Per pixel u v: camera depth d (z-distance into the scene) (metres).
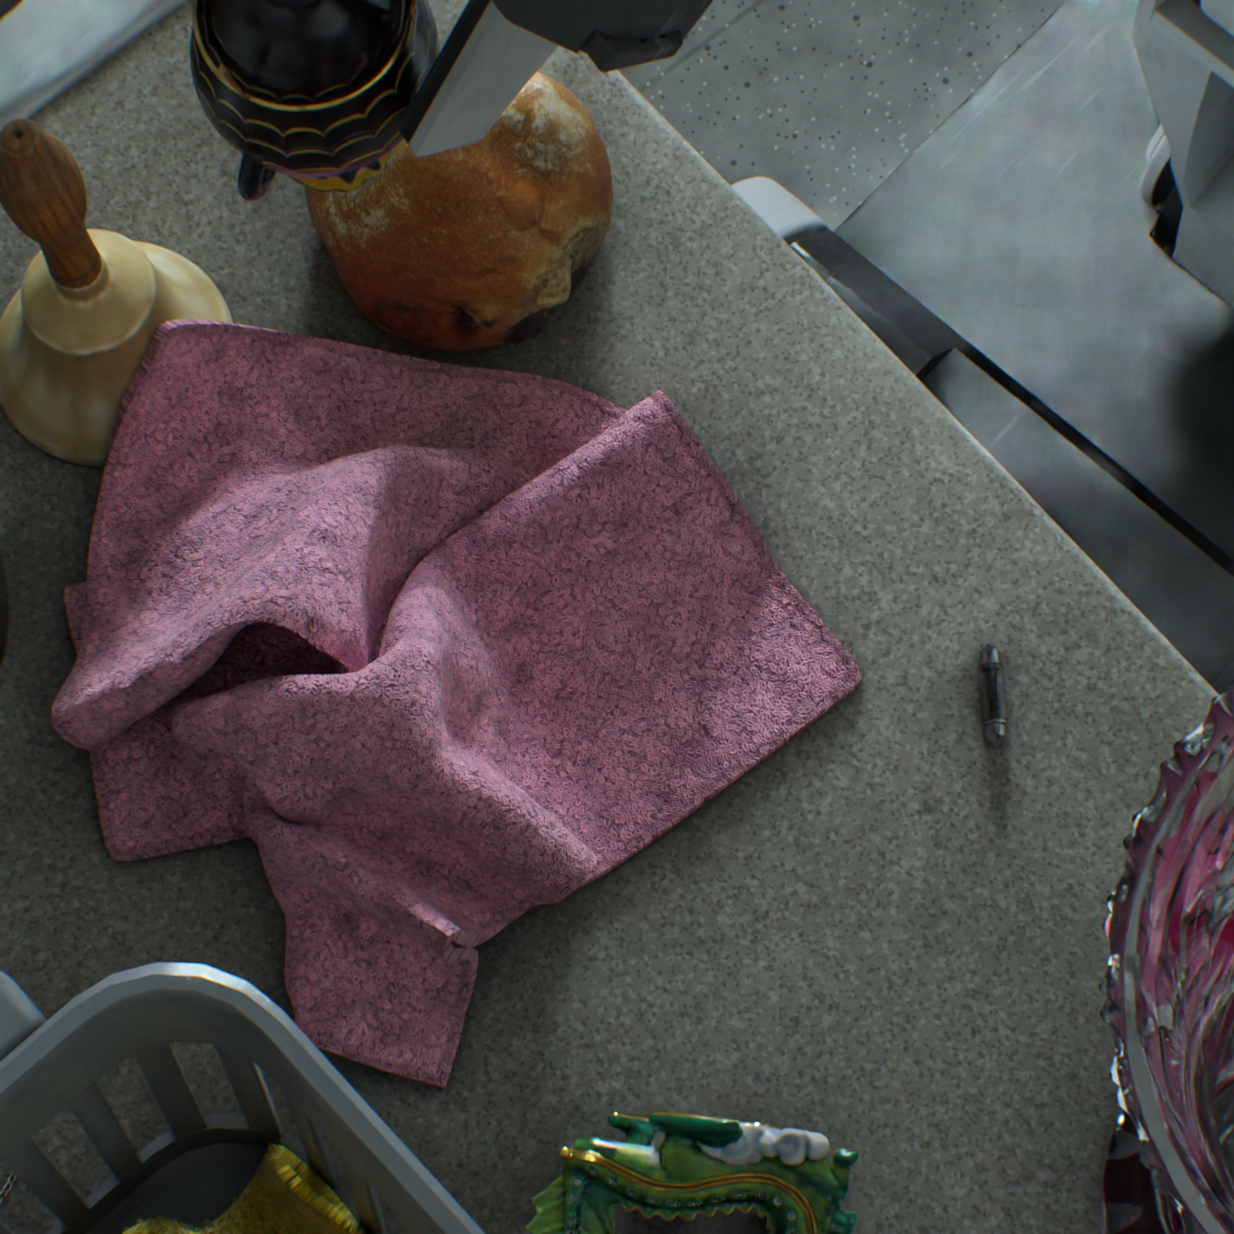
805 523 1.046
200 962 1.004
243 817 1.005
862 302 1.823
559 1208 0.956
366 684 0.956
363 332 1.072
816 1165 0.953
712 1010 0.995
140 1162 0.959
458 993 0.990
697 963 1.000
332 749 0.961
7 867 1.015
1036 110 1.908
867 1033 0.992
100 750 1.022
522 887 0.984
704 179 1.087
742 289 1.074
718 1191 0.950
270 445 1.054
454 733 1.000
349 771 0.965
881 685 1.028
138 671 0.984
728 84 2.108
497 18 0.665
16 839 1.018
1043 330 1.862
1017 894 1.005
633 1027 0.994
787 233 1.873
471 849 0.979
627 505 1.023
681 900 1.007
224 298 1.077
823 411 1.059
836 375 1.063
